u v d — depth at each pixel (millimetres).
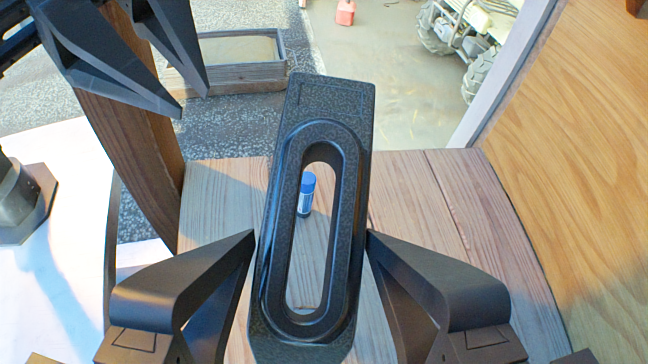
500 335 65
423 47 2705
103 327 369
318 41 2489
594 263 372
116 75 104
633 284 294
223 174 536
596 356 337
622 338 296
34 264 395
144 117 359
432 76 2394
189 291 75
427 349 94
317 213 512
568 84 407
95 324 368
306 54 2330
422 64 2492
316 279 444
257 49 1897
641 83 272
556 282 452
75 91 297
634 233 301
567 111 419
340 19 2697
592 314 363
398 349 100
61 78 1902
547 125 468
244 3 2863
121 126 360
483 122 696
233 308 111
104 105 327
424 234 513
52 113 1666
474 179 605
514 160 562
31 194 442
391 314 108
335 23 2756
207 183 520
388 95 2133
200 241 455
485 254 500
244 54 1848
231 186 523
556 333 414
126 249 1087
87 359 333
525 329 418
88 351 341
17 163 419
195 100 1866
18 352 300
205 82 127
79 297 386
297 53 2324
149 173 446
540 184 496
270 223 131
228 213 491
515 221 552
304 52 2344
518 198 556
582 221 401
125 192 1404
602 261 357
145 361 57
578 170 408
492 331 66
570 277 421
